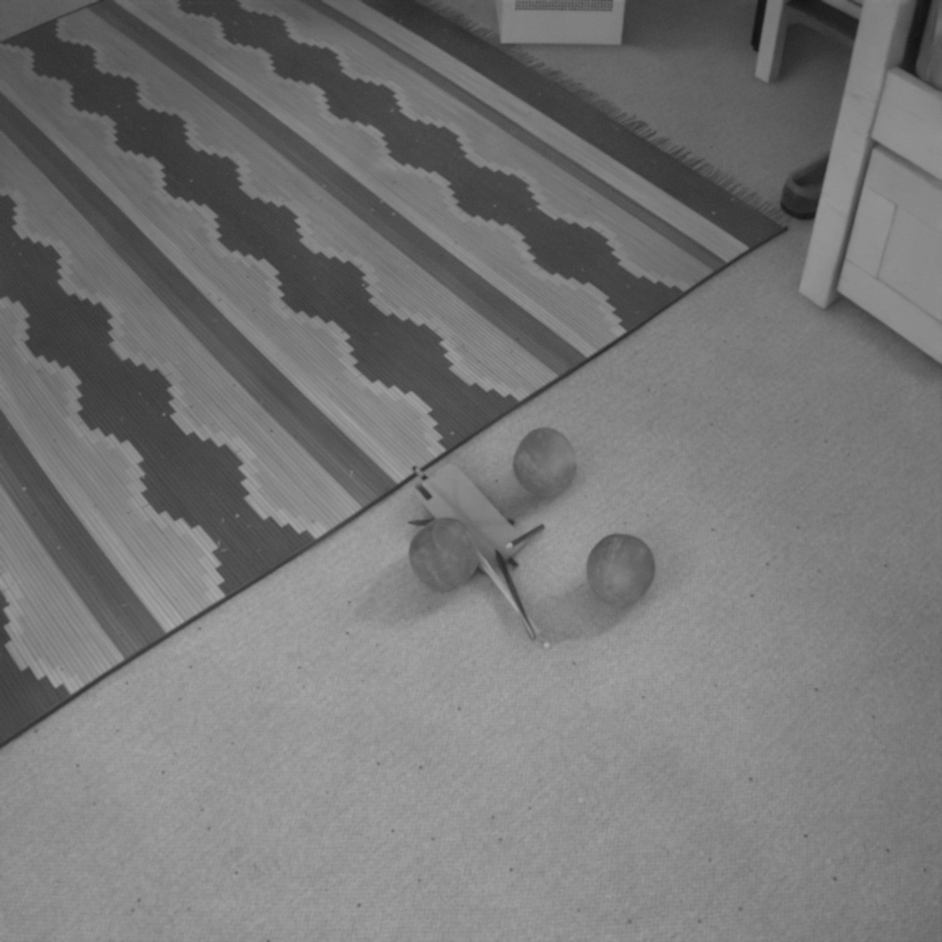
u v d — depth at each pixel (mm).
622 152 2074
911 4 1468
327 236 1894
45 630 1390
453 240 1893
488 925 1178
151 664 1371
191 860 1213
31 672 1351
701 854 1232
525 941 1168
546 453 1494
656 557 1493
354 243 1883
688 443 1622
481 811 1263
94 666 1360
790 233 1944
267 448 1591
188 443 1594
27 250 1869
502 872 1217
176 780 1274
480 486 1563
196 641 1394
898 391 1703
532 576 1470
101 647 1378
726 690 1367
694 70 2291
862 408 1677
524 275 1839
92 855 1210
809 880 1212
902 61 1573
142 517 1508
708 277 1849
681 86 2246
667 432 1634
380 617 1425
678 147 2101
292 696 1350
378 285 1816
